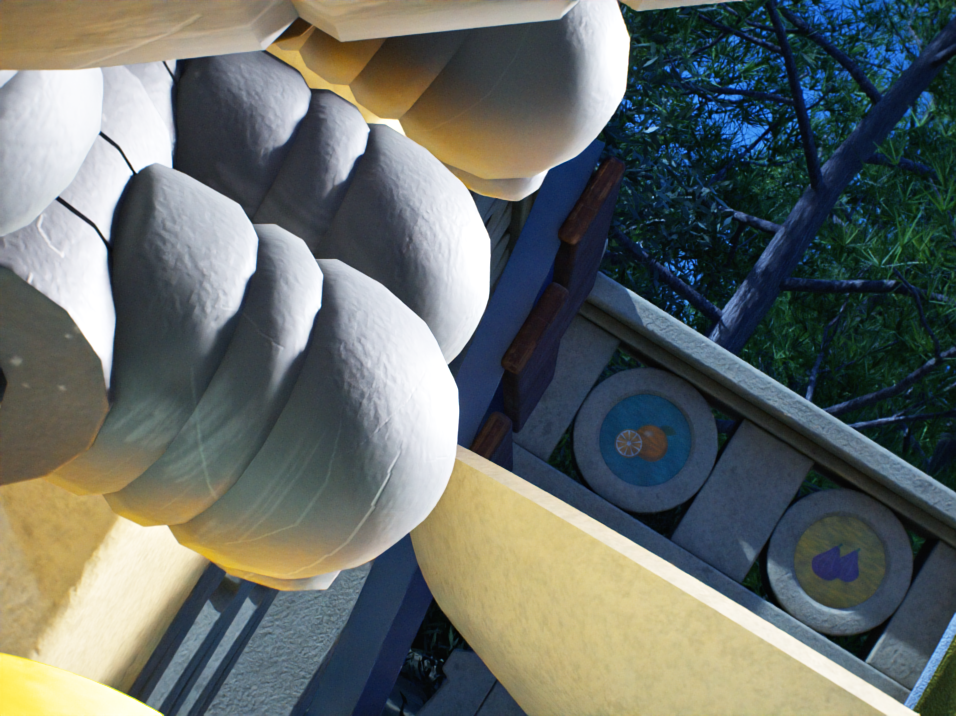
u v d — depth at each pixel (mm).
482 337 1060
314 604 2104
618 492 2181
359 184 96
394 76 106
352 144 96
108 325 75
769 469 2183
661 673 659
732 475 2183
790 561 2173
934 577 2171
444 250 97
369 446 81
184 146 92
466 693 2169
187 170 92
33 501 537
